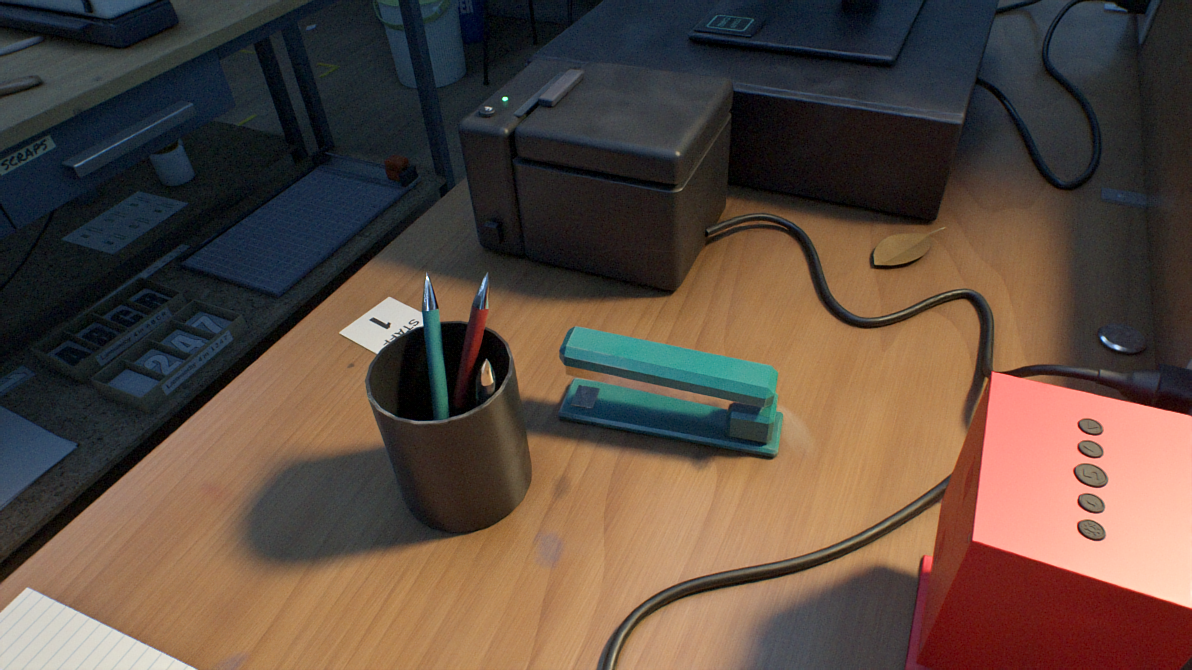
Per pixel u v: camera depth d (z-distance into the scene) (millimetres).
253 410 565
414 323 628
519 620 431
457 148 2966
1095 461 319
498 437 440
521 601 439
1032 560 287
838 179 706
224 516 495
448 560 462
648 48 778
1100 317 591
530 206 637
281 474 518
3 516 1507
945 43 747
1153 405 447
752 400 482
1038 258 649
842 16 785
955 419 522
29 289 2075
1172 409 443
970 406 530
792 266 659
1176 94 698
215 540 481
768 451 503
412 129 3108
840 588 435
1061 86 885
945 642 340
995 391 351
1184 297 527
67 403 1736
